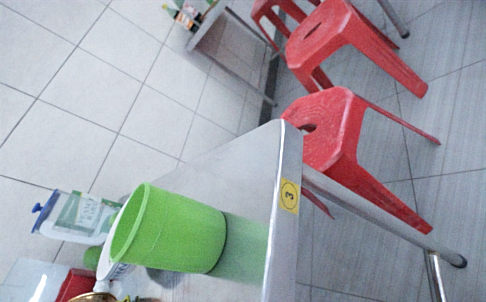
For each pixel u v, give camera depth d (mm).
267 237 211
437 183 747
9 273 717
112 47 1112
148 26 1269
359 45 787
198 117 1309
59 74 946
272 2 1492
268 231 213
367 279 787
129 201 273
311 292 920
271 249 204
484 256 602
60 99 924
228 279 229
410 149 854
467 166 706
